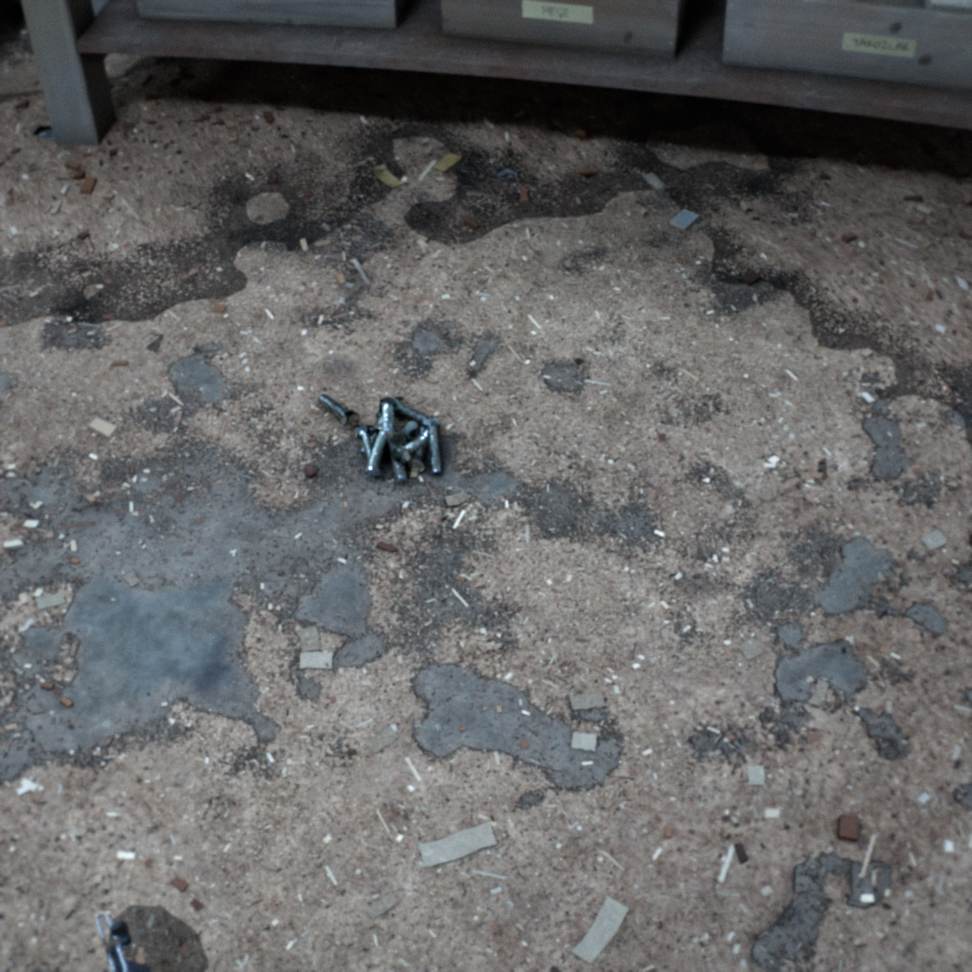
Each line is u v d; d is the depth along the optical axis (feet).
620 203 5.998
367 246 5.837
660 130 6.390
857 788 4.009
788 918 3.734
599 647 4.398
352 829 3.977
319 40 5.837
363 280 5.681
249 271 5.749
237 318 5.544
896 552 4.621
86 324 5.555
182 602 4.567
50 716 4.264
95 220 6.009
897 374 5.219
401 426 5.098
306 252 5.823
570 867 3.874
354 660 4.391
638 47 5.651
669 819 3.968
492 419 5.109
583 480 4.890
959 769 4.034
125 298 5.659
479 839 3.940
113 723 4.244
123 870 3.893
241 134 6.389
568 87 6.588
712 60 5.641
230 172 6.234
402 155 6.297
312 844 3.946
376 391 5.228
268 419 5.143
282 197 6.103
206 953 3.713
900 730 4.139
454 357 5.344
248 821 4.001
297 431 5.096
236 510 4.839
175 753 4.166
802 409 5.102
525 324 5.464
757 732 4.159
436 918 3.777
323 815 4.011
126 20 6.052
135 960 3.699
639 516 4.768
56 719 4.256
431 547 4.701
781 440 4.996
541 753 4.138
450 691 4.301
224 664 4.391
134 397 5.249
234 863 3.906
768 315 5.468
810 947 3.670
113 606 4.561
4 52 7.159
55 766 4.138
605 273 5.669
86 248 5.884
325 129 6.404
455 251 5.794
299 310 5.565
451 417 5.122
